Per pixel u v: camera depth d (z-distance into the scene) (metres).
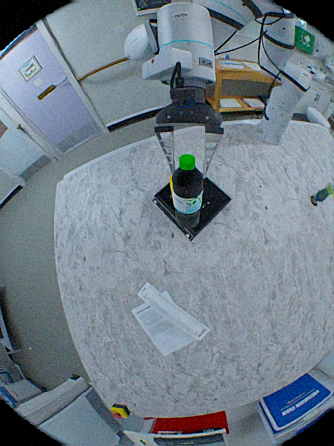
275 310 0.413
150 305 0.479
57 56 0.474
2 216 1.845
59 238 0.593
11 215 1.760
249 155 0.575
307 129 0.586
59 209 0.634
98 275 0.528
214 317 0.443
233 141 0.602
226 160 0.580
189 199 0.307
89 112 1.470
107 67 0.850
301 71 0.186
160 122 0.245
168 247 0.523
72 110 1.306
